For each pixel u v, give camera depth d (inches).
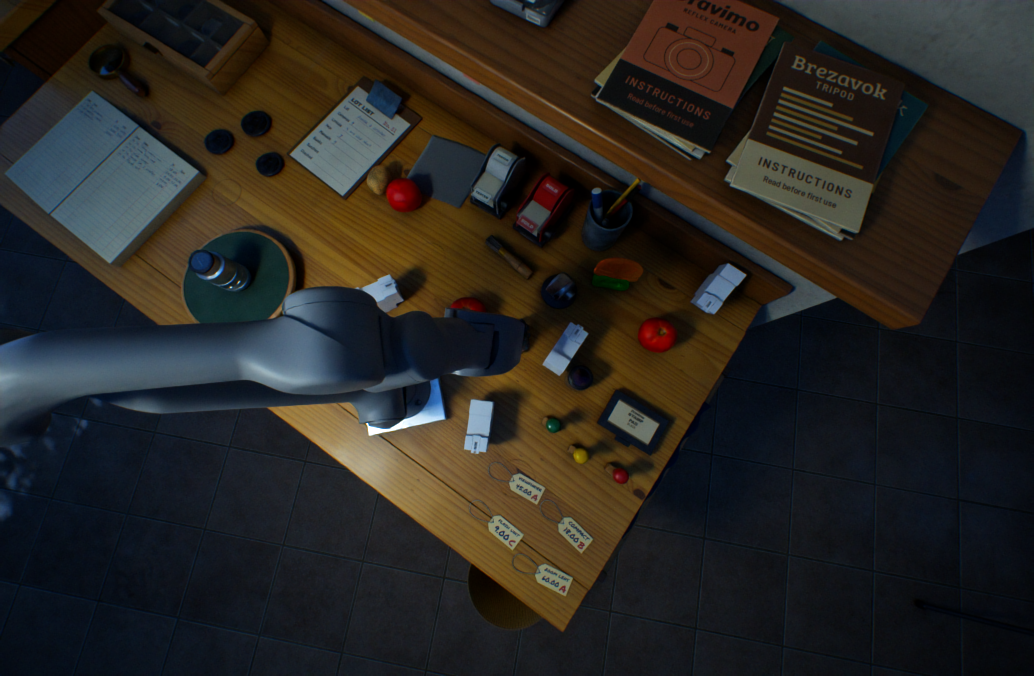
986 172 12.16
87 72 31.05
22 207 29.05
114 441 56.18
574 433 25.87
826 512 53.70
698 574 52.48
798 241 11.81
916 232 11.83
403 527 53.83
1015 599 51.69
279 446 55.86
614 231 24.67
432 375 12.90
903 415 55.88
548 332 27.07
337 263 28.08
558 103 12.71
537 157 28.12
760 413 56.10
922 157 12.26
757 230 12.01
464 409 26.20
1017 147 12.91
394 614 51.94
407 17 13.35
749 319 27.11
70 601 52.55
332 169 29.19
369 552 53.30
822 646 50.86
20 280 60.56
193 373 9.06
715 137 11.92
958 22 11.36
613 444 25.72
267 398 15.30
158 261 28.22
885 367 57.09
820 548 52.91
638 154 12.38
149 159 28.81
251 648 51.38
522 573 24.41
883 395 56.40
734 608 51.73
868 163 11.73
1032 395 56.22
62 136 29.78
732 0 12.79
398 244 28.29
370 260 28.10
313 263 28.09
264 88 30.66
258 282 26.75
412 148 29.63
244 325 9.60
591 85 12.82
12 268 60.91
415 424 25.38
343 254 28.19
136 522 54.23
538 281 27.72
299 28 31.61
